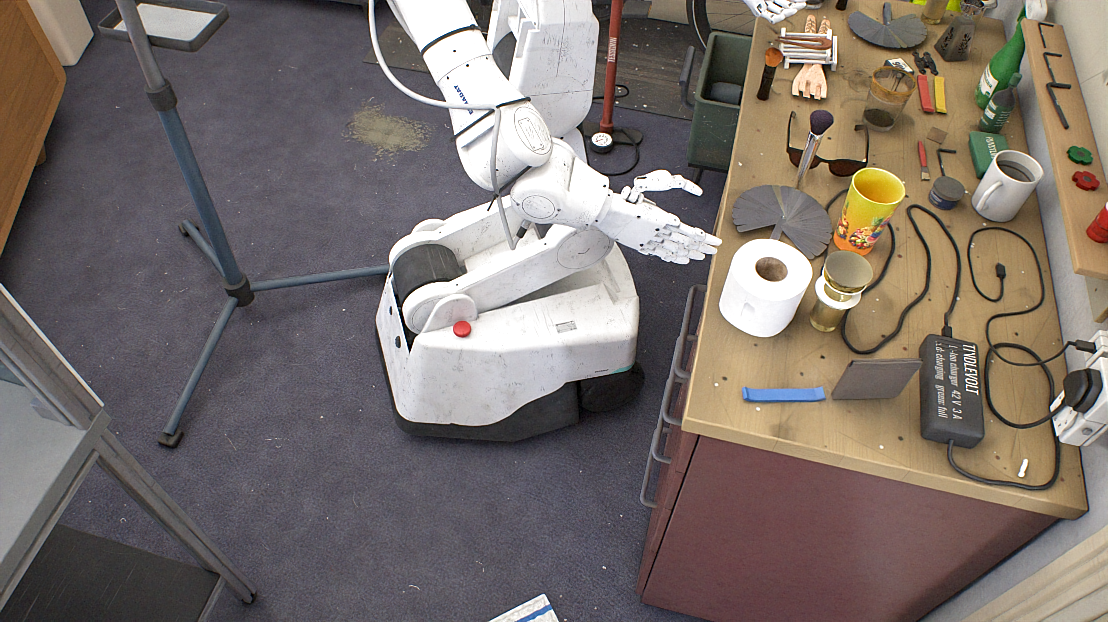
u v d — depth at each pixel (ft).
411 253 5.814
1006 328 3.790
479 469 6.402
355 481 6.311
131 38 5.055
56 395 3.269
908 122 4.753
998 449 3.378
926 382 3.465
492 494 6.270
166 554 5.892
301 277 7.222
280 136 8.878
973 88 4.992
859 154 4.556
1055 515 3.297
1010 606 3.605
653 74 9.706
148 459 6.377
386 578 5.834
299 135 8.894
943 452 3.366
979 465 3.329
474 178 3.209
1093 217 3.304
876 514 3.757
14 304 2.946
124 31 5.146
